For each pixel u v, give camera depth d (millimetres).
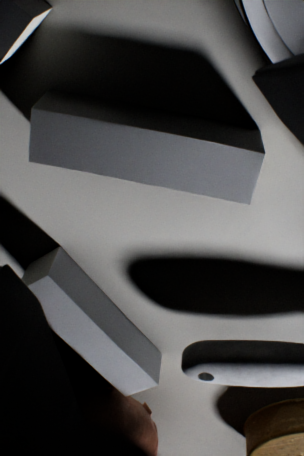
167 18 192
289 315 274
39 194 246
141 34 197
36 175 240
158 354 297
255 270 259
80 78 210
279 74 77
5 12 172
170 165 202
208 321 283
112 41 200
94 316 259
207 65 202
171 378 315
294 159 221
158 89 210
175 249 256
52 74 210
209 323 283
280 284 263
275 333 283
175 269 264
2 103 220
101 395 291
